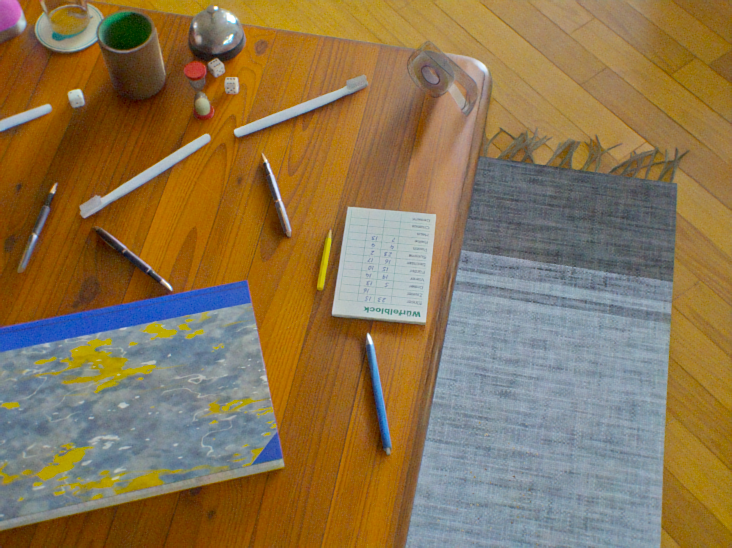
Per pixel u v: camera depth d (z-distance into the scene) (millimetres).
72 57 1458
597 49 2065
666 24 2096
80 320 1221
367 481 1148
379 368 1217
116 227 1317
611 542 1569
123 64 1360
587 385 1697
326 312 1254
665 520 1592
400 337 1237
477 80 1435
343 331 1241
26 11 1501
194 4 2132
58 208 1332
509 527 1581
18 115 1399
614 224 1853
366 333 1240
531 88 2017
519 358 1722
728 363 1722
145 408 1165
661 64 2044
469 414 1673
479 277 1800
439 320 1253
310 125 1397
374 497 1139
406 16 2113
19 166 1365
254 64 1451
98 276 1282
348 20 2109
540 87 2018
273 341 1235
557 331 1747
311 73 1443
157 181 1353
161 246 1303
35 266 1289
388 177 1354
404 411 1190
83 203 1316
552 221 1857
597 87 2017
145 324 1218
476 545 1567
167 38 1476
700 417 1675
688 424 1669
